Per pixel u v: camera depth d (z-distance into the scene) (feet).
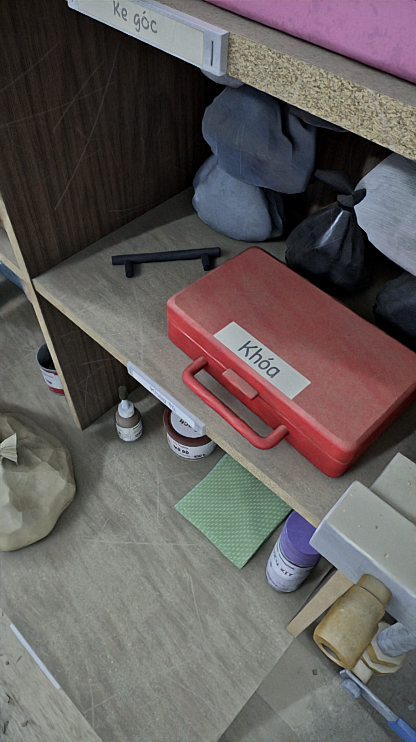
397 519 0.849
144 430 3.000
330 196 2.138
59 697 3.474
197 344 1.673
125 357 1.782
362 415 1.440
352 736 3.399
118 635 2.353
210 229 2.215
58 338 2.329
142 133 1.985
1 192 1.677
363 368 1.540
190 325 1.637
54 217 1.902
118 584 2.485
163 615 2.410
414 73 0.620
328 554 0.910
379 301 1.857
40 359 3.026
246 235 2.125
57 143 1.727
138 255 2.041
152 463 2.875
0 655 3.605
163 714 2.179
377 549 0.818
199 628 2.382
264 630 2.386
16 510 2.467
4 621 3.738
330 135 1.969
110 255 2.093
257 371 1.518
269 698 3.509
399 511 0.874
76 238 2.049
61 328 2.304
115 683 2.240
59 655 2.297
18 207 1.759
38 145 1.677
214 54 0.764
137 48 1.743
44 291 1.976
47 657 2.291
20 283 3.582
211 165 2.082
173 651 2.322
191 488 2.794
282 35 0.720
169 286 1.998
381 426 1.452
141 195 2.186
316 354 1.566
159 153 2.119
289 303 1.692
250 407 1.640
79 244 2.081
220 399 1.690
